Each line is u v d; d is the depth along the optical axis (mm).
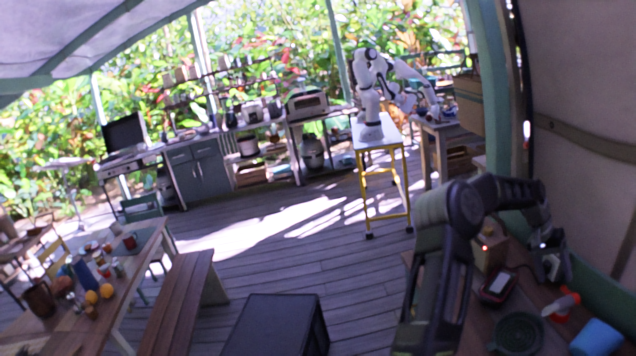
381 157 4429
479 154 2831
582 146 770
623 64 571
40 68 2402
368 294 2095
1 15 1297
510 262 886
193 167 3861
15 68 1956
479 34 1009
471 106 1314
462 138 4452
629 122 587
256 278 2518
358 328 1824
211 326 2050
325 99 3752
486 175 487
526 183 552
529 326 608
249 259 2795
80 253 1781
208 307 2256
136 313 2235
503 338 617
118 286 1409
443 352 321
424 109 3028
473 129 1356
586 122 730
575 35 683
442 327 340
